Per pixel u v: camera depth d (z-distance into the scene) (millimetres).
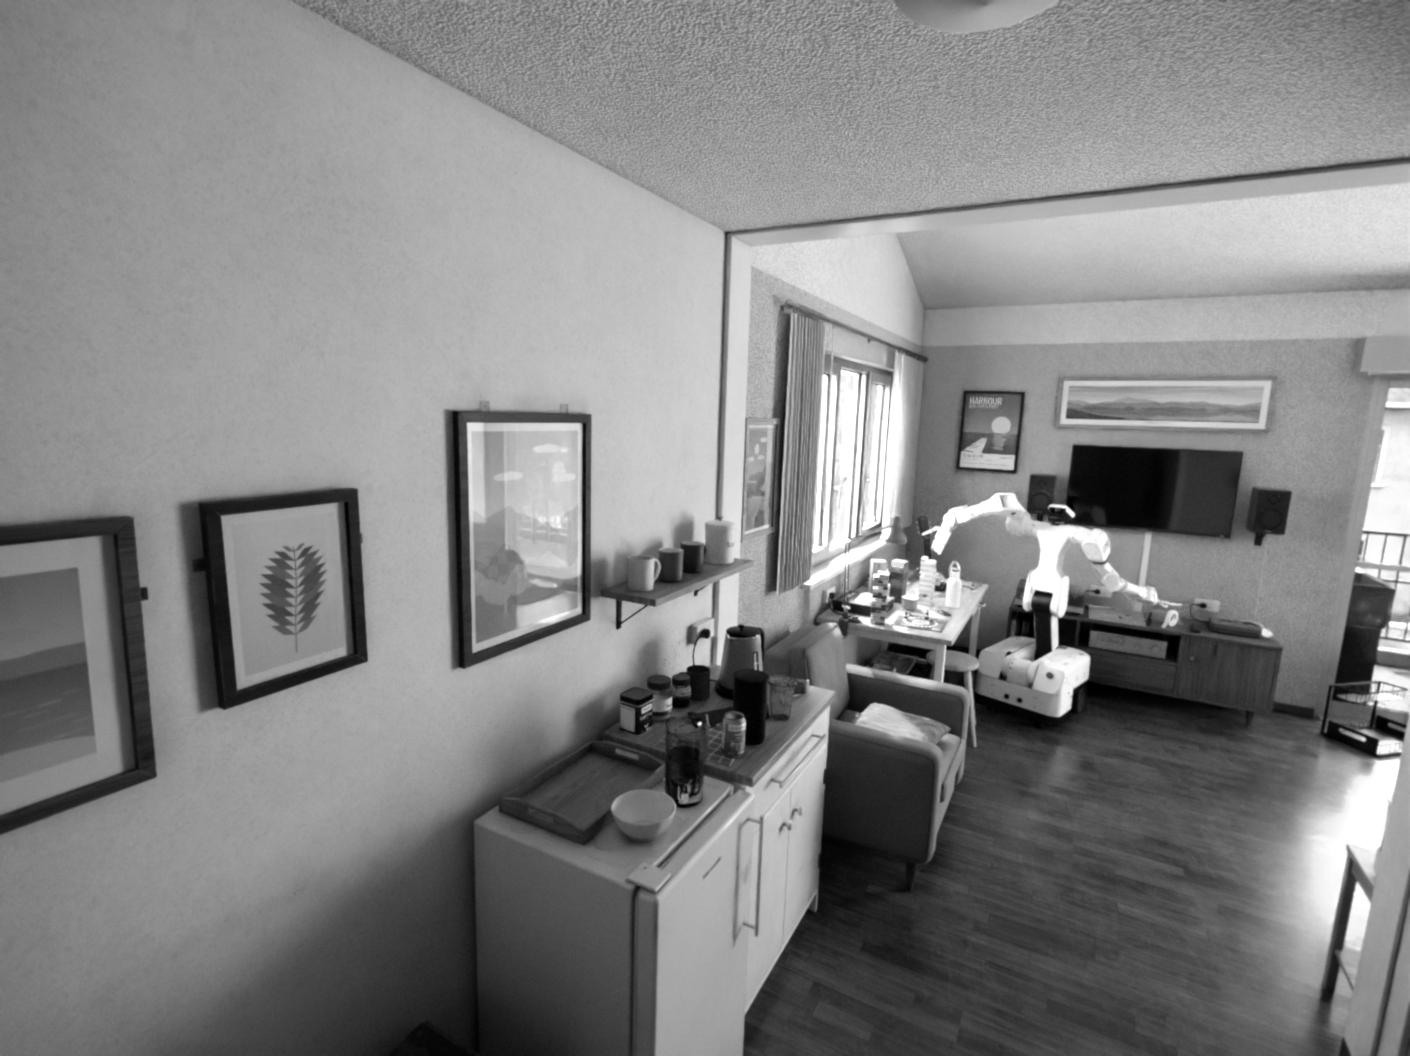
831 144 1647
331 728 1324
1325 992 2276
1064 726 4229
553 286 1730
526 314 1659
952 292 4981
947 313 5230
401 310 1363
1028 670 4195
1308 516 4356
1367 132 1492
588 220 1819
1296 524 4389
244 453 1136
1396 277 3935
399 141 1321
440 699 1550
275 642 1204
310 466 1235
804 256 3122
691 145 1680
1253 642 4196
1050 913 2605
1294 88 1311
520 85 1396
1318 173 1704
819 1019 2114
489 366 1575
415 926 1554
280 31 1118
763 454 2938
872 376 4459
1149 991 2258
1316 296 4209
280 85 1126
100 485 974
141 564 1027
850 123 1527
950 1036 2070
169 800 1092
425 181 1380
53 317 912
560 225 1729
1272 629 4513
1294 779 3669
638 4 1106
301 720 1269
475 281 1515
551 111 1513
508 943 1639
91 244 939
